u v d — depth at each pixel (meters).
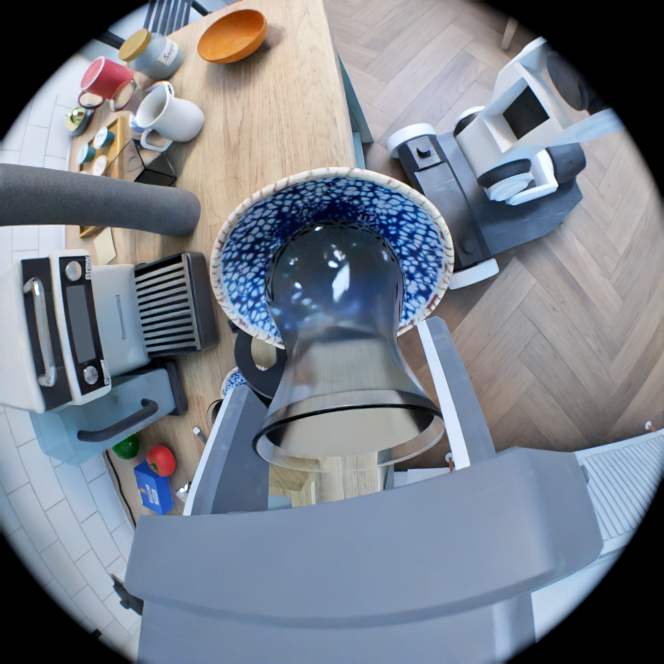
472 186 0.971
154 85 0.412
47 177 0.202
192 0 0.689
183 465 0.553
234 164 0.424
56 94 0.424
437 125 1.096
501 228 0.970
